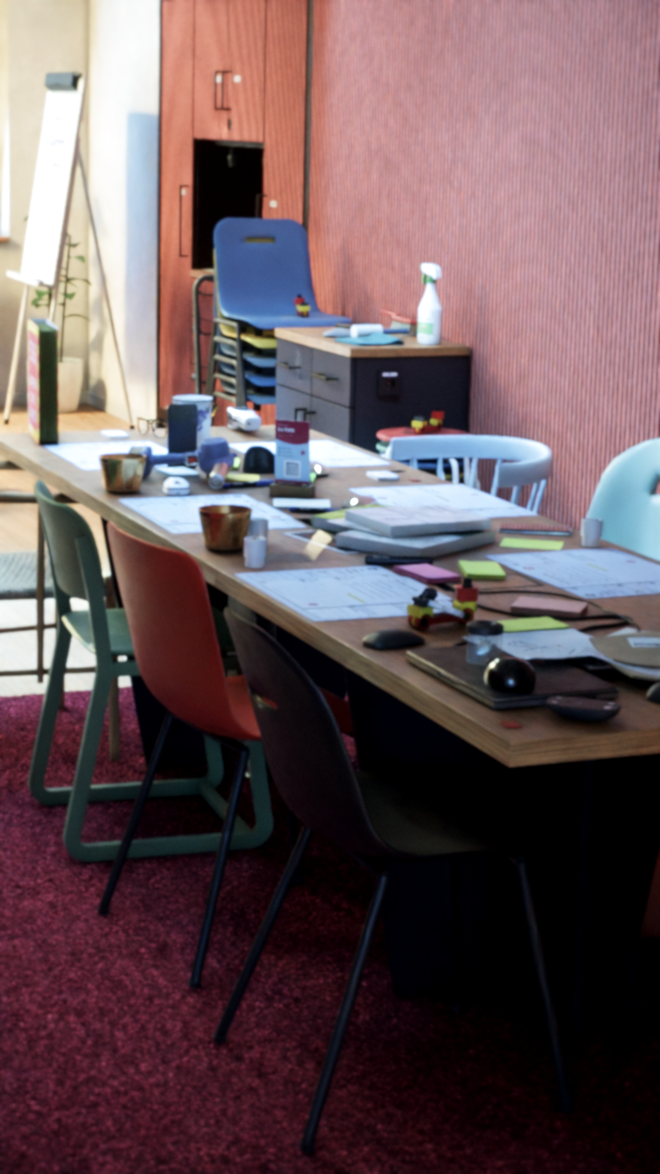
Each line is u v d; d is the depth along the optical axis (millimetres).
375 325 7749
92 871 4798
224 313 8430
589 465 6883
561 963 3920
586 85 6769
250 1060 3853
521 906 4055
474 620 3954
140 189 11368
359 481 5421
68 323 12341
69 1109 3661
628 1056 3918
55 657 5158
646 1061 3890
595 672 3537
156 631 4206
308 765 3505
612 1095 3755
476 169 7499
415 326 7871
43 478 5535
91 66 12055
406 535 4569
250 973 3894
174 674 4196
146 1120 3621
